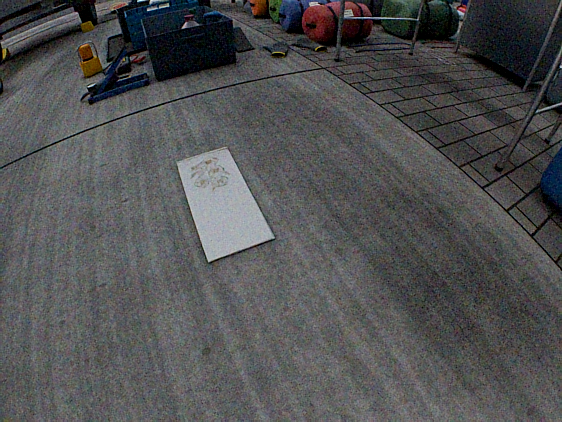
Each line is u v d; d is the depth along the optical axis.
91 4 2.441
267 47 1.393
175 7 1.441
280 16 1.576
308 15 1.394
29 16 1.511
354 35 1.497
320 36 1.404
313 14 1.348
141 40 1.503
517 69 1.270
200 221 0.622
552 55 1.157
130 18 1.351
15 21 1.385
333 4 1.366
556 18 0.917
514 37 1.192
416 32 1.344
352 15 1.373
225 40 1.161
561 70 1.053
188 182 0.704
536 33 1.061
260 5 1.856
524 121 0.630
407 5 1.520
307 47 1.418
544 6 0.942
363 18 1.166
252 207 0.651
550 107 0.658
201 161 0.757
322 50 1.403
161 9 1.408
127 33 1.657
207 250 0.574
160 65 1.102
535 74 1.215
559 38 1.061
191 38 1.072
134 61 1.356
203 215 0.634
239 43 1.395
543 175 0.651
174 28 1.460
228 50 1.205
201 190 0.685
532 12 1.020
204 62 1.195
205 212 0.639
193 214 0.636
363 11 1.396
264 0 1.835
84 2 2.151
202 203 0.657
